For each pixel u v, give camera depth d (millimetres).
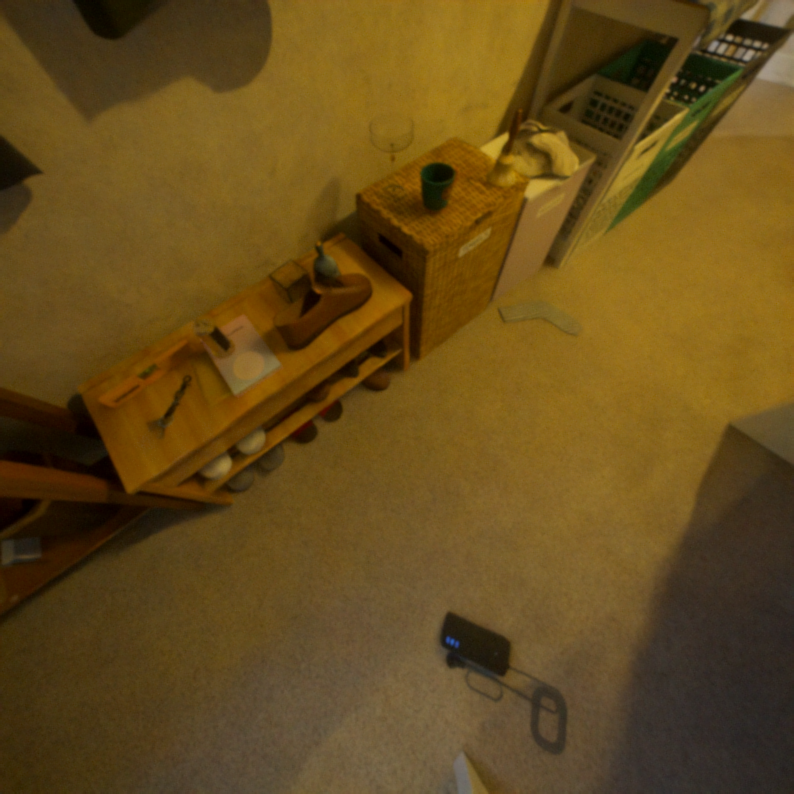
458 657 926
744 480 1107
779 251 1518
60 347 767
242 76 646
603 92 1288
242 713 895
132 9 478
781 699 889
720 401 1226
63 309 719
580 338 1362
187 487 901
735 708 881
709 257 1523
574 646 931
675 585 986
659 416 1208
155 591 1021
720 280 1464
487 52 967
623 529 1052
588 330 1378
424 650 935
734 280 1461
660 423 1197
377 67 793
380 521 1086
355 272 960
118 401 789
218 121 666
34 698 935
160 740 884
